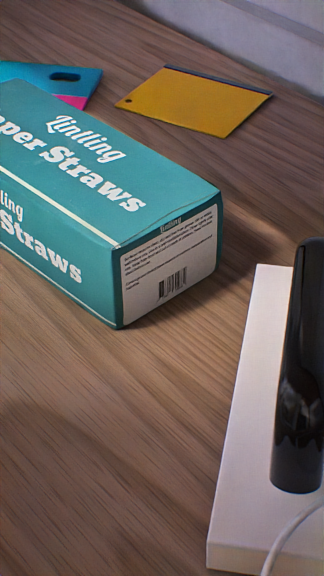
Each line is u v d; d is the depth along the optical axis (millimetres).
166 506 440
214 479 453
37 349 526
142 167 565
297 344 413
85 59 816
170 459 463
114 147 583
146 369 513
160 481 452
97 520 435
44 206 532
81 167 565
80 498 445
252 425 453
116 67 803
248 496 420
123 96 762
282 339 501
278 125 722
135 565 415
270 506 415
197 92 760
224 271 580
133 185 549
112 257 503
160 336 534
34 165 567
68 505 441
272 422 454
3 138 593
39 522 434
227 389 500
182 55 820
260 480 427
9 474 456
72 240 524
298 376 398
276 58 837
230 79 783
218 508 415
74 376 509
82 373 511
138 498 444
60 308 554
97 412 488
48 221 535
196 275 565
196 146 698
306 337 416
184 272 554
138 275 524
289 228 615
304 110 740
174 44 838
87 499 444
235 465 434
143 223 519
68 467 459
